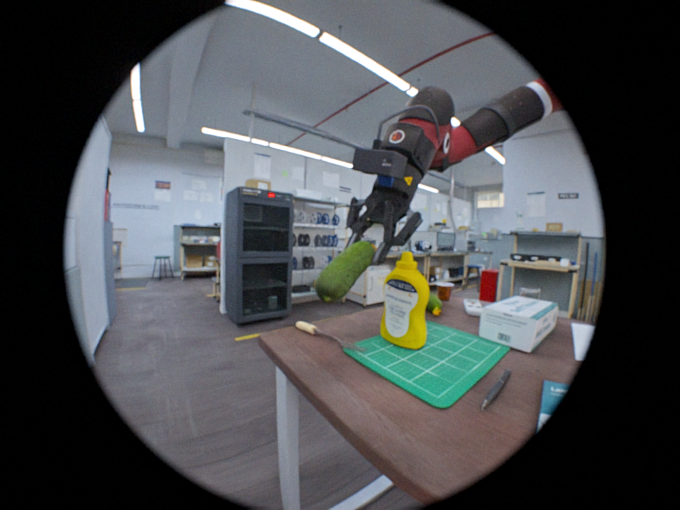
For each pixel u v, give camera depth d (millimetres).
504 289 2919
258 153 2856
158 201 4546
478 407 284
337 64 2435
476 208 7670
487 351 441
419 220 368
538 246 2597
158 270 4638
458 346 468
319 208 3452
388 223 379
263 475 813
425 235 4420
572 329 531
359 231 415
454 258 6060
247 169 2794
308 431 1082
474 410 279
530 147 2612
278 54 2277
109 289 2082
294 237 2940
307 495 738
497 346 462
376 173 327
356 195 3866
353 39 2049
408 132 355
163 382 1338
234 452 912
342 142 3647
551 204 2467
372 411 285
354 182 3820
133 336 1898
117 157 3995
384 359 415
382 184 384
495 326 486
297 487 511
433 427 254
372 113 3511
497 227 7139
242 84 2805
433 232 4287
